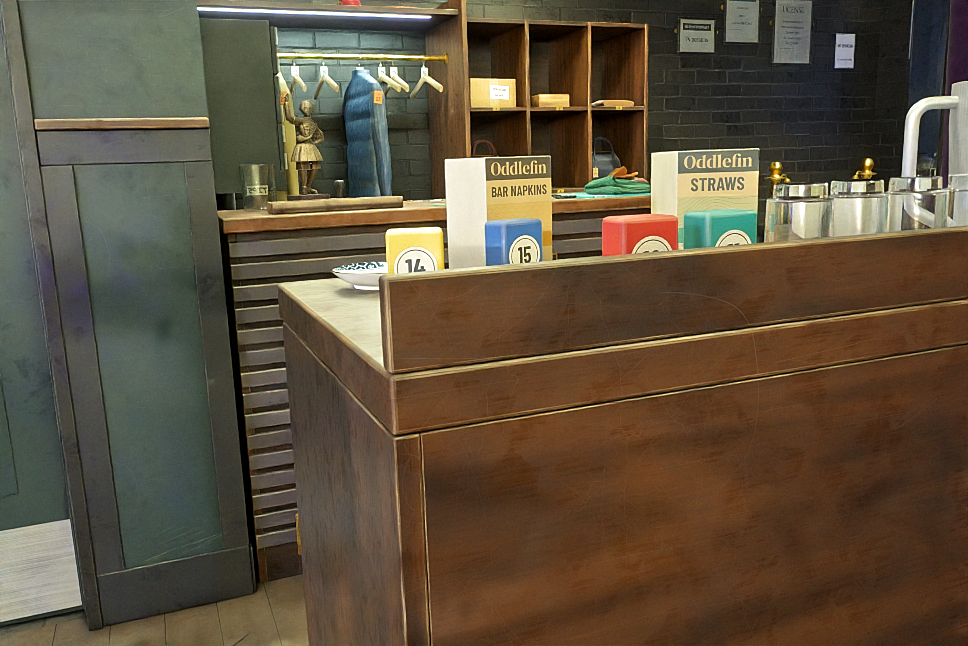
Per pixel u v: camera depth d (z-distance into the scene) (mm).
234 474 1919
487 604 545
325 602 817
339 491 682
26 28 1615
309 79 3761
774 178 4583
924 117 4923
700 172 852
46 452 1842
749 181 850
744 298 584
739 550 623
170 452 1861
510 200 850
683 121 4570
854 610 685
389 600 553
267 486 1988
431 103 3942
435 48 3812
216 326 1846
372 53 3850
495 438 526
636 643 600
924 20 4792
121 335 1779
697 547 607
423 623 529
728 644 636
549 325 527
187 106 1751
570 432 547
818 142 4962
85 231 1717
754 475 616
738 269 577
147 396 1821
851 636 689
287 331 865
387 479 522
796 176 4942
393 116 3940
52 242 1691
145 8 1689
